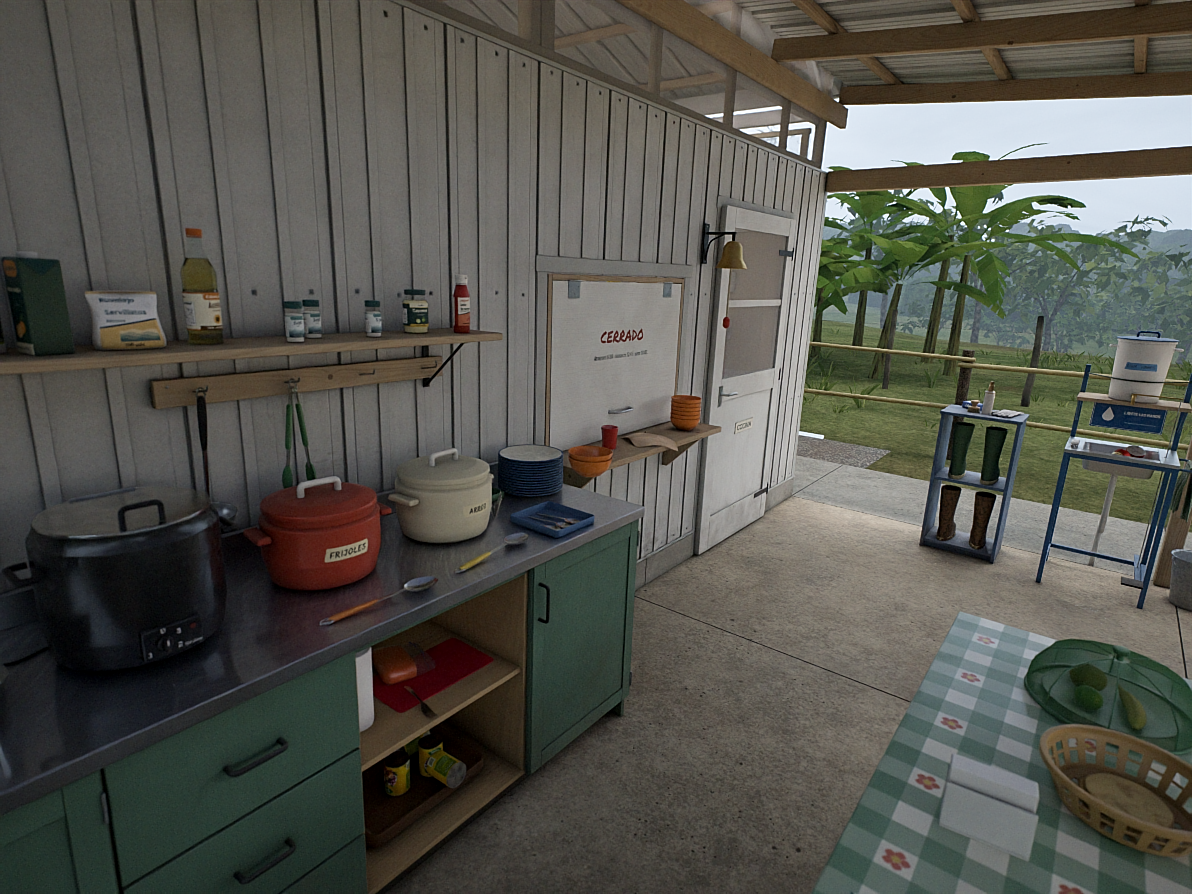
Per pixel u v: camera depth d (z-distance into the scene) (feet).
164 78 5.222
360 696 5.873
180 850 4.360
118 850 4.060
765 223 13.602
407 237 7.171
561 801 7.407
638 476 11.770
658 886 6.439
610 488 11.133
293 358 6.393
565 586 7.196
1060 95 13.165
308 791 5.052
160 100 5.205
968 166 14.219
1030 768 4.659
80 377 5.139
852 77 15.293
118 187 5.114
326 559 5.548
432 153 7.231
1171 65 12.419
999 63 12.793
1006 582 13.372
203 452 5.757
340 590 5.729
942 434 14.525
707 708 9.087
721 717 8.914
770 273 14.379
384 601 5.569
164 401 5.521
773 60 12.510
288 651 4.811
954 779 4.055
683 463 12.998
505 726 7.339
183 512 4.621
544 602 6.919
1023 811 3.863
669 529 12.983
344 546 5.607
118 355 4.613
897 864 3.845
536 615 6.851
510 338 8.625
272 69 5.796
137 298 4.934
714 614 11.619
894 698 9.484
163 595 4.443
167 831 4.270
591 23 16.530
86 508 4.633
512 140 8.054
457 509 6.604
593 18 16.322
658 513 12.526
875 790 4.389
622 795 7.524
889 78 14.530
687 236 11.605
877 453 23.105
